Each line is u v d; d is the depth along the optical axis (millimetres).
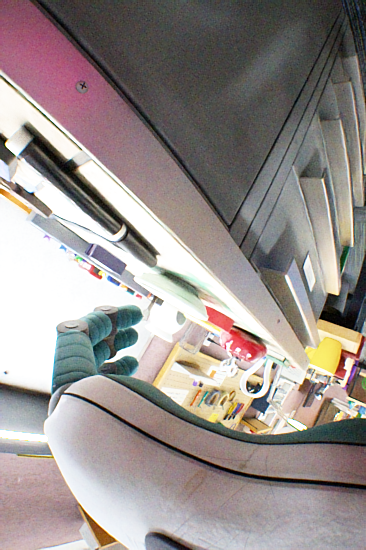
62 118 76
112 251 333
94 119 84
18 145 88
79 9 78
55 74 69
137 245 168
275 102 206
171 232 128
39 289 550
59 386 61
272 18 175
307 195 291
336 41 322
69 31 82
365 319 1631
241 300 194
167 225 124
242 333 337
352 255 1332
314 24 244
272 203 240
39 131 88
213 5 126
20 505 601
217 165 170
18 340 535
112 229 148
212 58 140
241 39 154
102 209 136
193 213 135
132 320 131
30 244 512
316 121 290
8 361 524
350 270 1485
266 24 171
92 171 103
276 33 184
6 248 476
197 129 149
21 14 52
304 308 300
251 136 191
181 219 130
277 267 282
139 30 101
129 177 103
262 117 196
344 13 354
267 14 168
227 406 1445
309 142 282
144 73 113
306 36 231
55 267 567
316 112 289
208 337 1094
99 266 413
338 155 334
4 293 492
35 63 63
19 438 393
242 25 150
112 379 54
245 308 205
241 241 215
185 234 134
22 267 511
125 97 111
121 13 91
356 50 442
